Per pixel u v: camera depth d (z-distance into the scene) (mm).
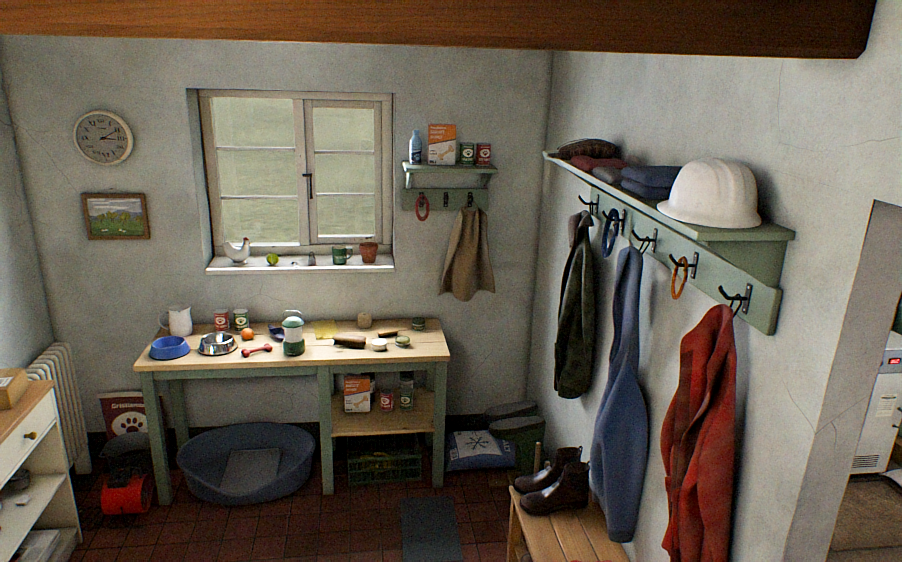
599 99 2679
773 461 1591
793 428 1514
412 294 3655
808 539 1556
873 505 3535
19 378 2663
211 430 3667
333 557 3049
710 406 1696
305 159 3561
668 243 2061
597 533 2588
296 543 3128
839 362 1386
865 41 1274
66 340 3468
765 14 1229
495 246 3625
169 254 3388
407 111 3309
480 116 3367
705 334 1707
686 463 1798
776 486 1582
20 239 3132
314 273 3530
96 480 3537
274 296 3543
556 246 3313
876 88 1255
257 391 3725
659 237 2122
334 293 3583
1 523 2624
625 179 1897
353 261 3647
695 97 1921
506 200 3541
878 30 1247
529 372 3890
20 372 2681
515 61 3297
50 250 3298
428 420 3499
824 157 1396
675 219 1562
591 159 2224
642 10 1195
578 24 1188
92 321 3450
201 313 3520
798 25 1245
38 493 2805
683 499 1781
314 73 3183
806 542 1558
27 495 2766
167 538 3134
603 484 2378
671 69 2065
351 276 3566
